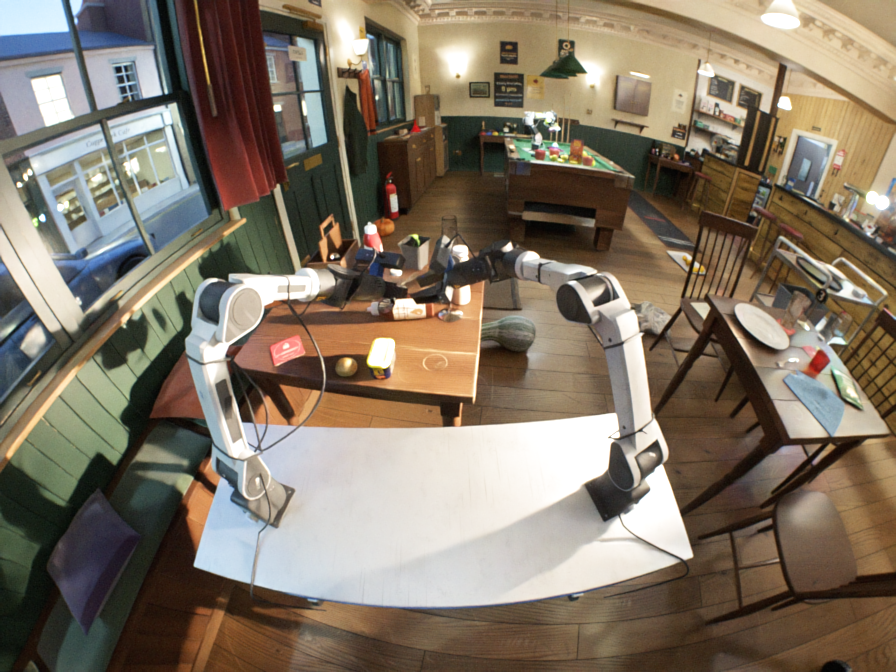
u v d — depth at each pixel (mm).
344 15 1793
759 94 2726
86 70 470
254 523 489
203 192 1243
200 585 724
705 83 3071
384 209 3437
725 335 898
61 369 618
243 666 642
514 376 1693
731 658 481
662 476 510
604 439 597
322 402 1617
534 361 1766
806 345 717
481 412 1532
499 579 417
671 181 4476
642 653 624
